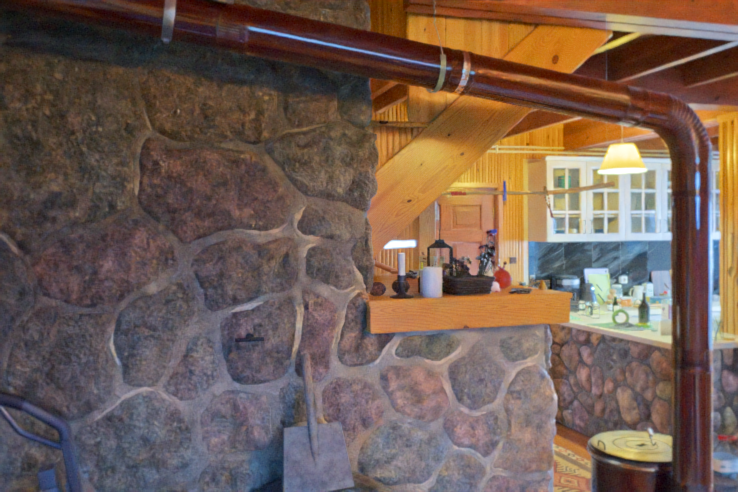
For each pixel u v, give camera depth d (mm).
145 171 2034
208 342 2093
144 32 1797
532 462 2396
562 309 2394
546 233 6448
